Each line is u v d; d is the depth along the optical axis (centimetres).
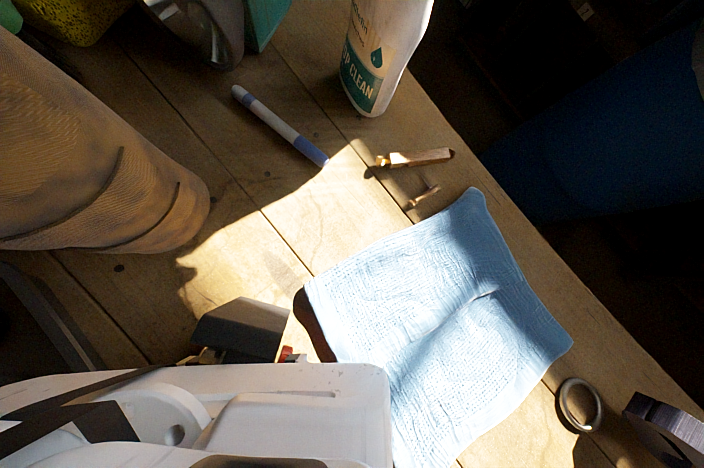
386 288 28.0
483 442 28.6
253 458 5.3
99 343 22.8
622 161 67.7
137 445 5.3
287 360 17.7
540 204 92.2
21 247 13.8
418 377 27.7
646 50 67.9
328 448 7.9
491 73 133.5
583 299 34.6
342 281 26.6
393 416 26.4
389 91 27.6
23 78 10.2
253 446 7.9
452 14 144.0
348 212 29.5
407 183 31.8
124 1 26.8
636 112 63.5
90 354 21.4
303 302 26.8
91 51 26.4
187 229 23.5
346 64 28.1
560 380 31.9
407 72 34.5
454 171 33.6
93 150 12.7
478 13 127.8
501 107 140.8
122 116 26.0
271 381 12.3
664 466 32.8
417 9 19.4
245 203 27.1
